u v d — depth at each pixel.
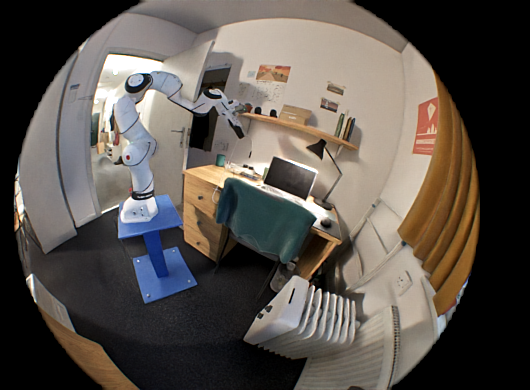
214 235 1.038
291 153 1.100
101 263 0.734
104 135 3.164
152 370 0.276
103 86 1.688
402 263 0.364
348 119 0.702
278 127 1.064
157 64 1.291
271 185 0.977
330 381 0.176
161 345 0.467
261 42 0.728
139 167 0.466
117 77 1.578
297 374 0.419
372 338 0.220
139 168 0.471
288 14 0.361
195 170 0.997
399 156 0.601
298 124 0.803
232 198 0.751
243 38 0.753
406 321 0.147
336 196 1.040
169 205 0.768
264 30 0.627
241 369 0.460
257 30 0.648
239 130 0.682
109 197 1.496
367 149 0.784
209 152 1.469
